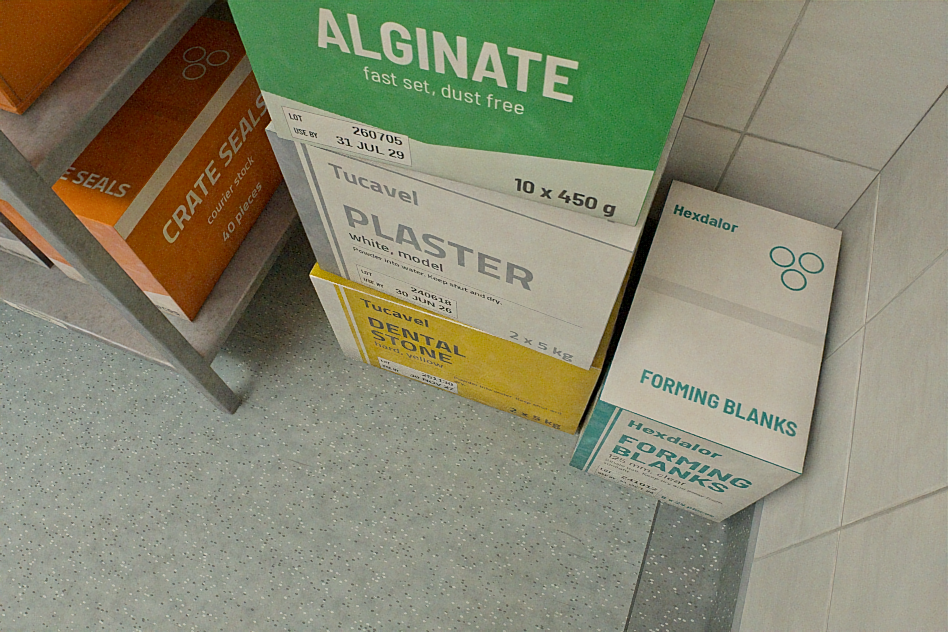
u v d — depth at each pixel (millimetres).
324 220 631
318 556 795
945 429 415
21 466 852
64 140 486
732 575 722
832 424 598
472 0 362
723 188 798
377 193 551
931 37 552
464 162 486
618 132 412
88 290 818
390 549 798
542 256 529
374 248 637
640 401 633
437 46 399
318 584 780
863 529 476
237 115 753
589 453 775
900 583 406
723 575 753
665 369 648
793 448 608
